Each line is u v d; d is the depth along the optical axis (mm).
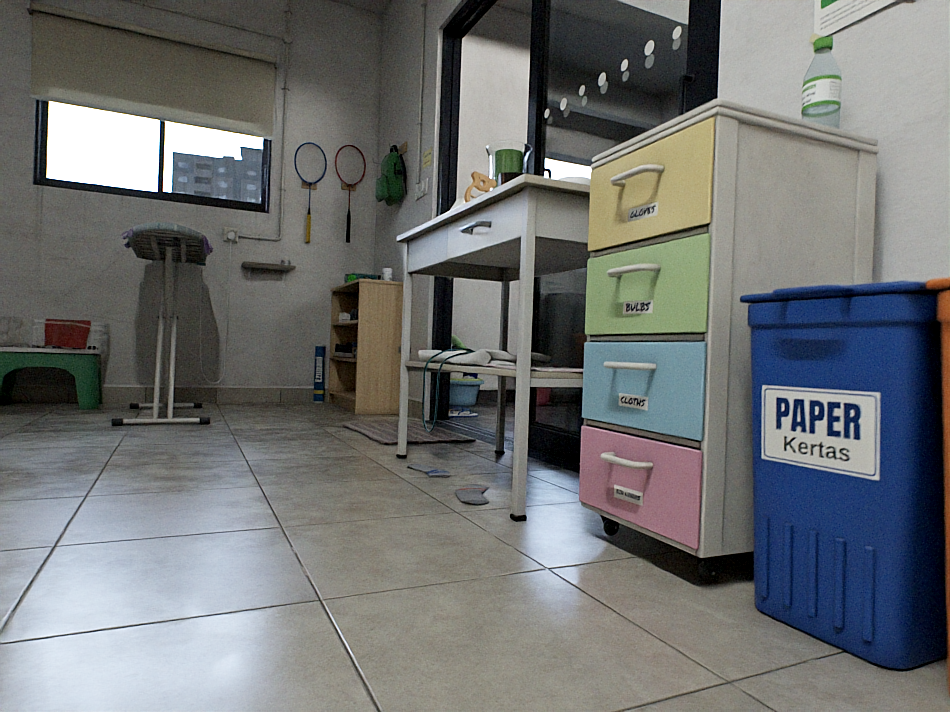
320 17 4172
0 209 3448
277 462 1993
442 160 3326
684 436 1028
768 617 916
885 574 766
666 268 1080
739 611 934
